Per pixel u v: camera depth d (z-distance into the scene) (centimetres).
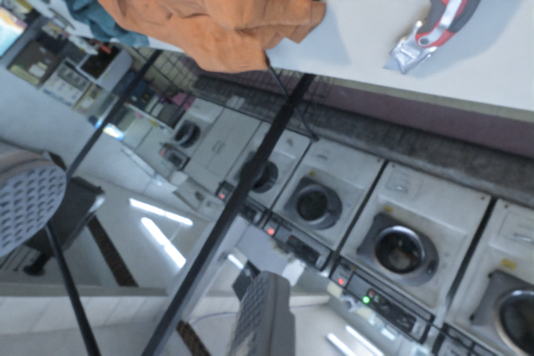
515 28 18.1
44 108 578.1
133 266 398.0
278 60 40.4
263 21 26.8
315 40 31.3
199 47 38.6
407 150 177.9
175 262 507.5
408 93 154.9
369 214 184.6
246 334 8.8
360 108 201.0
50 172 9.2
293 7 25.0
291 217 212.1
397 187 179.5
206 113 329.2
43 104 574.5
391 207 179.6
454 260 150.1
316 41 31.4
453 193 164.7
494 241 145.0
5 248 8.9
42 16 525.1
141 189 827.5
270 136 81.9
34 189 8.8
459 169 157.6
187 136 307.0
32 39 510.5
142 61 491.8
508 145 145.6
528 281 132.8
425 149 172.4
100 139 685.8
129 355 233.2
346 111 215.9
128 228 522.8
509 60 20.3
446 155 164.8
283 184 228.9
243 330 9.4
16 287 190.2
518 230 142.3
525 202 143.7
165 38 47.7
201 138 311.3
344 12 25.2
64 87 569.3
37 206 9.5
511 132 136.1
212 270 316.7
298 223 206.9
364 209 186.5
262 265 292.0
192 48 40.1
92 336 81.7
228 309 411.1
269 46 32.9
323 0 25.4
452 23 18.2
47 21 533.0
